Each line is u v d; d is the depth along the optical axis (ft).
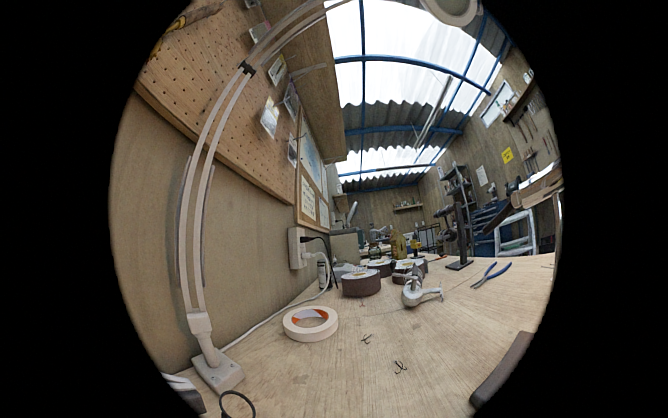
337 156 3.976
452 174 6.841
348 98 4.761
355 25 1.852
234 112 0.540
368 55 2.679
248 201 0.790
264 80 0.812
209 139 0.390
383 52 2.752
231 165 0.595
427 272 1.203
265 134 0.915
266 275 0.857
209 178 0.329
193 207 0.356
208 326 0.188
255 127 0.775
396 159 9.323
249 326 0.525
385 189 14.208
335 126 2.842
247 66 0.385
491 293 0.298
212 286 0.382
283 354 0.389
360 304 0.945
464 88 2.876
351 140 7.408
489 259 0.654
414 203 12.943
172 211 0.235
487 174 3.883
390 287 1.173
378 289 1.128
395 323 0.573
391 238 2.659
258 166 0.826
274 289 0.912
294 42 1.044
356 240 2.888
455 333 0.270
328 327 0.582
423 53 2.250
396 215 13.408
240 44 0.387
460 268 0.874
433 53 2.145
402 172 11.434
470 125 4.360
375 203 14.044
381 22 1.728
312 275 1.882
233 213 0.636
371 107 4.928
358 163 9.479
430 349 0.276
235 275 0.562
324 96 2.068
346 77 3.823
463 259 0.900
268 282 0.860
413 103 4.734
